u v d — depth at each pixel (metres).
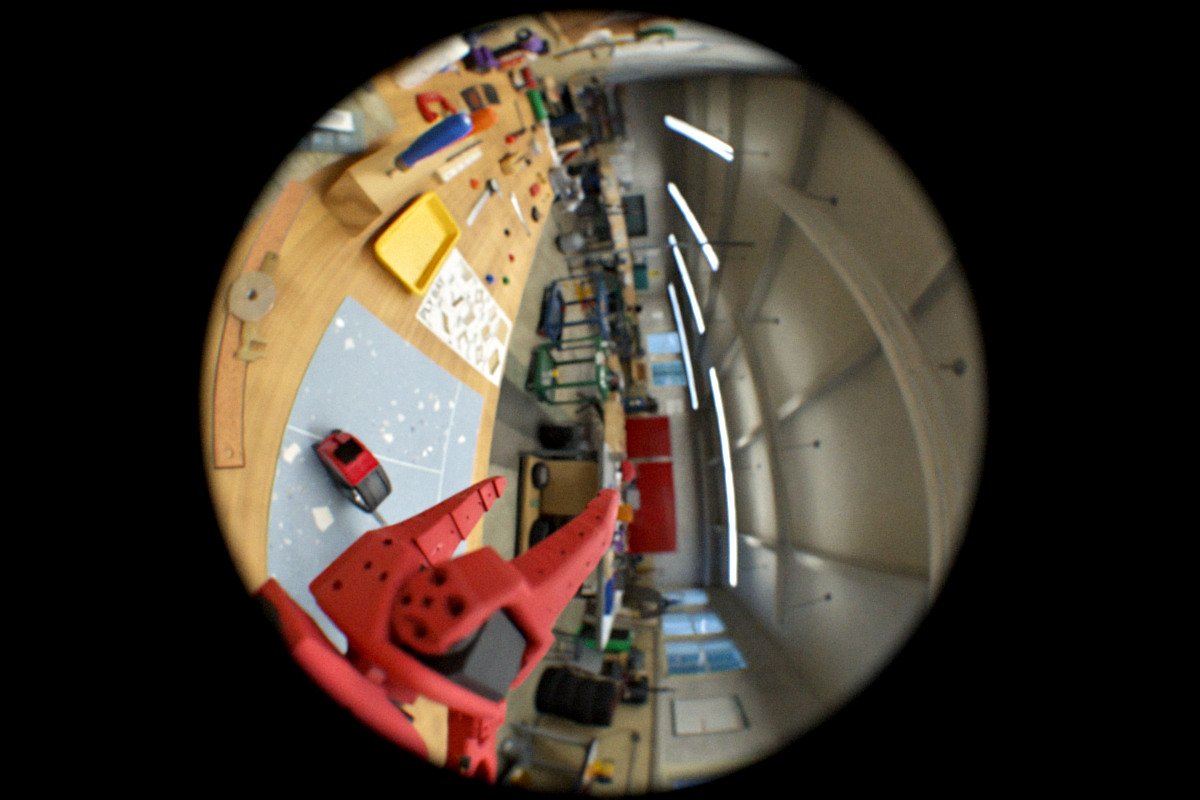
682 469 8.131
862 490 1.592
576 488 2.360
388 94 0.117
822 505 2.269
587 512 0.086
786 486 2.406
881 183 0.699
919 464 0.910
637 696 1.829
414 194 0.257
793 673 1.598
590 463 2.430
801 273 2.386
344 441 0.164
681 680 2.225
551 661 2.127
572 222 4.952
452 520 0.086
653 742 1.100
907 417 1.076
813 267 2.105
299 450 0.137
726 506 6.485
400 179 0.174
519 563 0.061
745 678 1.898
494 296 0.532
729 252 4.639
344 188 0.121
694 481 7.874
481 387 0.481
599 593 1.568
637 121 4.385
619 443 4.356
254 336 0.086
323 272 0.153
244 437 0.080
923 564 0.622
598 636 1.416
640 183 6.429
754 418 4.651
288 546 0.100
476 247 0.448
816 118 0.860
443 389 0.369
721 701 1.570
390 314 0.261
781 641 2.295
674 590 6.348
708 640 3.313
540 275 3.044
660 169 5.858
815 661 1.375
